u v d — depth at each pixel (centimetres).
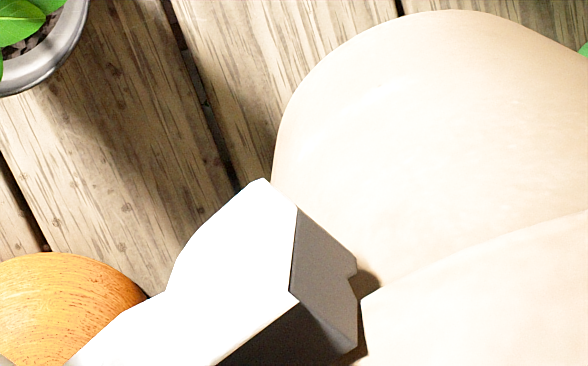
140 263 36.1
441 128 9.9
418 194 9.0
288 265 6.9
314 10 32.1
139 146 33.8
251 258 6.6
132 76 32.5
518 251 6.6
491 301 6.4
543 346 5.9
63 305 32.8
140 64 32.3
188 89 32.9
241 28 32.1
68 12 25.3
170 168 34.3
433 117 10.2
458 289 6.7
